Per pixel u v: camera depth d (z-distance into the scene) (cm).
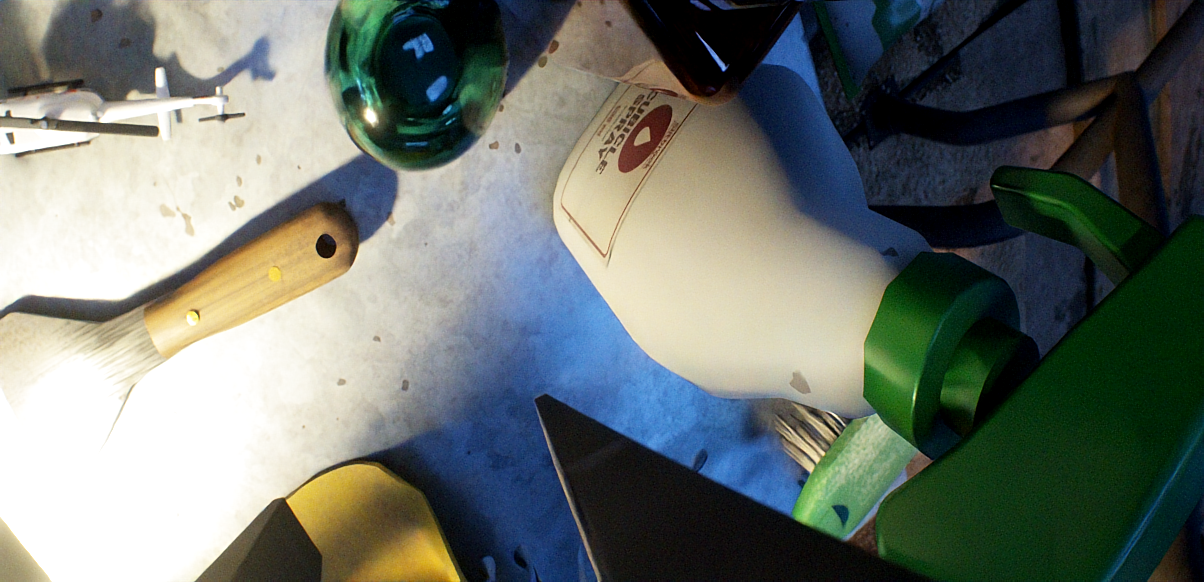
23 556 89.8
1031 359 10.5
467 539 32.1
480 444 31.2
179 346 23.6
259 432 26.9
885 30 81.7
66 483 23.6
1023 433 8.9
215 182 24.0
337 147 25.7
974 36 117.2
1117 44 143.2
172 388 24.9
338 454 28.5
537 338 31.0
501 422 31.3
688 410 35.3
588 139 27.5
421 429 29.8
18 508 22.8
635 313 19.0
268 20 23.5
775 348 14.4
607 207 22.1
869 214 14.2
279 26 23.7
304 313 26.6
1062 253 139.3
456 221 28.3
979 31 117.7
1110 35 141.1
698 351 16.8
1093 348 8.6
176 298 23.1
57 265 21.9
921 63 112.3
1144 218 54.9
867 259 12.9
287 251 24.1
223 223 24.5
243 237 24.9
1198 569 30.3
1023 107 84.6
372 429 28.9
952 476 9.5
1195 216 8.1
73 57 20.6
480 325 29.8
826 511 33.0
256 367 26.2
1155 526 6.8
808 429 38.0
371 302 27.6
